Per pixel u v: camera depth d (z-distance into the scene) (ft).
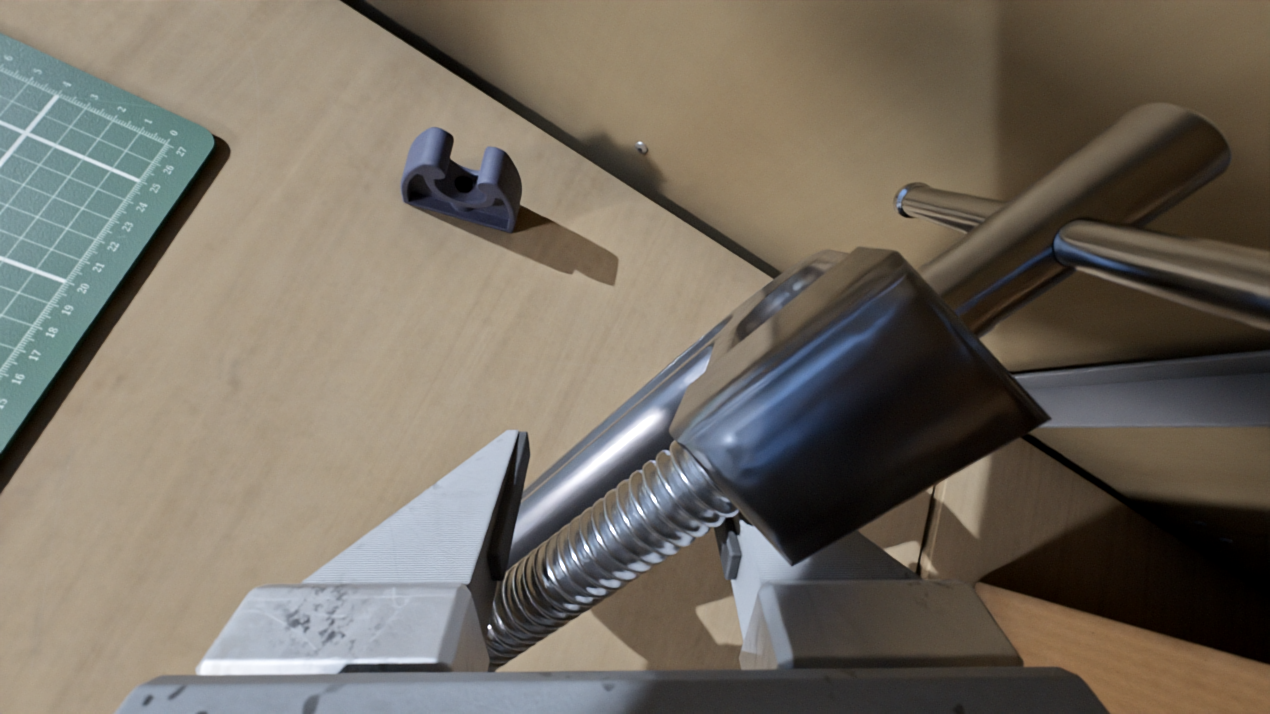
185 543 0.626
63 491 0.593
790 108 0.692
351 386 0.721
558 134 0.951
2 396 0.578
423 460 0.740
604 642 0.794
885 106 0.632
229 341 0.676
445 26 0.814
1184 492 1.241
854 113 0.659
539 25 0.736
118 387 0.626
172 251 0.668
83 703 0.571
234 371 0.673
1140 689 0.806
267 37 0.753
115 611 0.593
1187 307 0.727
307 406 0.697
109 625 0.589
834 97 0.650
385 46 0.816
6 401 0.579
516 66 0.832
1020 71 0.534
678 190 0.959
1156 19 0.451
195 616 0.619
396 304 0.760
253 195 0.713
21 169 0.616
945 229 0.777
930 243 0.818
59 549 0.584
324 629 0.186
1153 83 0.496
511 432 0.320
